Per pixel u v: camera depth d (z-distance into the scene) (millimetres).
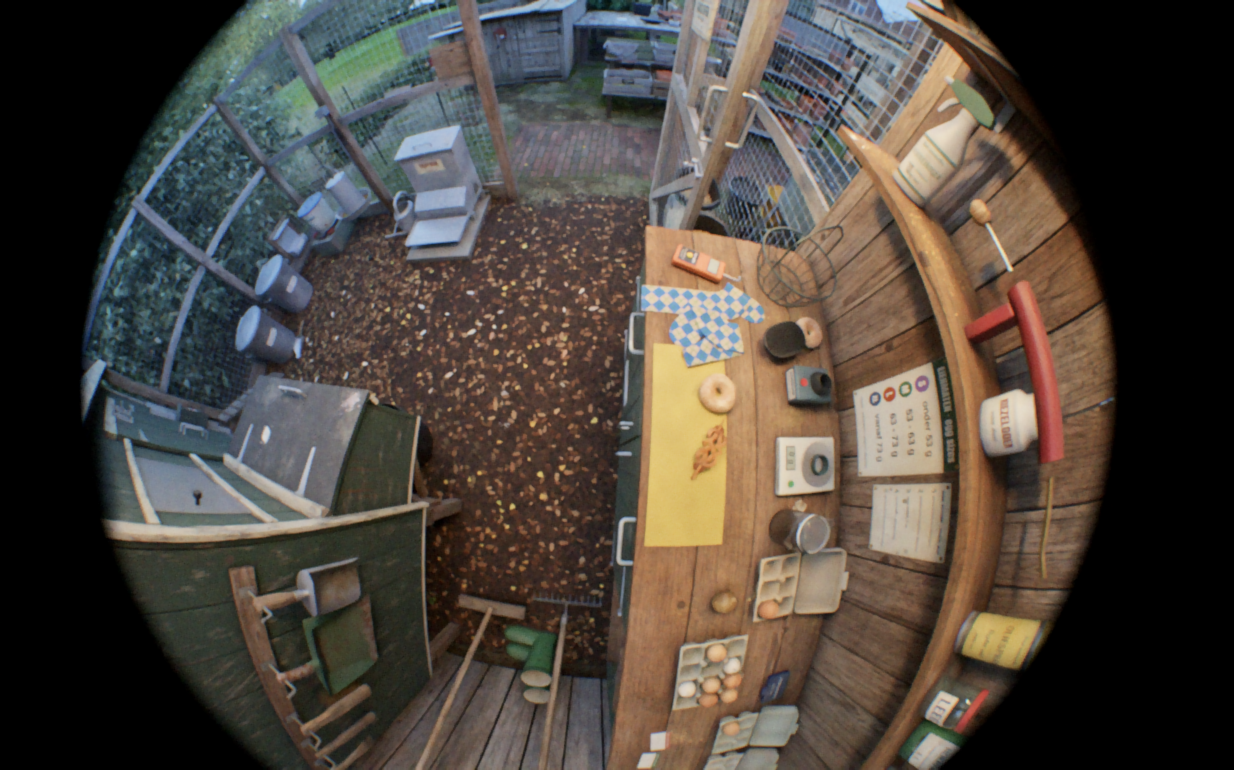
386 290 1695
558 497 1386
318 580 377
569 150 2082
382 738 337
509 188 1789
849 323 596
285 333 1494
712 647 441
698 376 635
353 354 1573
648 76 1913
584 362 1572
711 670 436
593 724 711
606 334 1617
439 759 351
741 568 523
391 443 826
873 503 453
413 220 1742
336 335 1606
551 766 446
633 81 1840
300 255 1723
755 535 543
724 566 526
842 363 632
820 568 488
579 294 1683
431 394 1513
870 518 452
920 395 369
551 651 1008
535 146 2107
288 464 552
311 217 1430
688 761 341
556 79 2569
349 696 273
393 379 1532
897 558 340
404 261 1764
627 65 1992
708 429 604
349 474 621
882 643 271
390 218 1899
